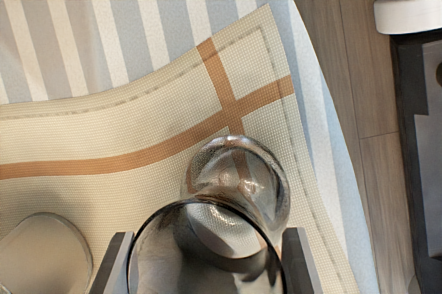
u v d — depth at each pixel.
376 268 1.184
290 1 0.238
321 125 0.244
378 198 1.139
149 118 0.260
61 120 0.270
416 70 0.859
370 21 1.044
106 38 0.254
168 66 0.251
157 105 0.257
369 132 1.104
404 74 0.881
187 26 0.244
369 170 1.126
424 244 0.952
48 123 0.272
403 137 0.963
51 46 0.261
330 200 0.253
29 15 0.259
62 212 0.286
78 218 0.285
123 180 0.273
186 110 0.255
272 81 0.242
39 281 0.243
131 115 0.261
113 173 0.272
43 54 0.263
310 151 0.249
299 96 0.243
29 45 0.263
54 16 0.256
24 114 0.273
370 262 0.262
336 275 0.262
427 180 0.914
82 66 0.260
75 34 0.257
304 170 0.251
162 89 0.254
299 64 0.239
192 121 0.256
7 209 0.292
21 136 0.277
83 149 0.272
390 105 1.080
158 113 0.258
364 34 1.053
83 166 0.275
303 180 0.252
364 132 1.106
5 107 0.275
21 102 0.273
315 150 0.248
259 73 0.242
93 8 0.251
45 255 0.255
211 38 0.243
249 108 0.248
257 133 0.251
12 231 0.271
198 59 0.247
